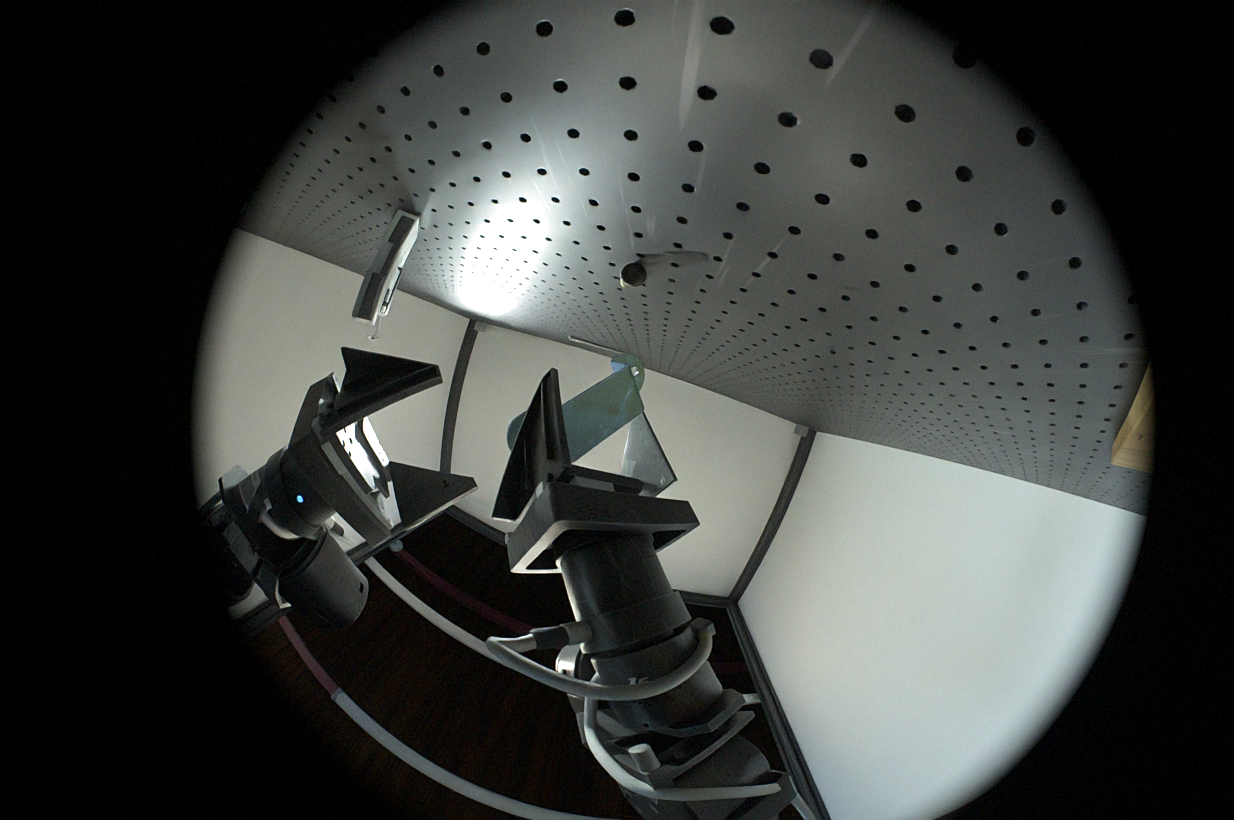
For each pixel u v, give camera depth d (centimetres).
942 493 30.7
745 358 32.8
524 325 60.6
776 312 17.0
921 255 5.1
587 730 5.6
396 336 40.2
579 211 10.6
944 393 13.3
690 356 43.6
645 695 5.5
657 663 7.5
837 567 53.1
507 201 9.2
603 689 5.2
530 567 11.3
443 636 88.0
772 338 22.4
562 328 51.9
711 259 13.2
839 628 41.0
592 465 85.6
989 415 10.2
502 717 61.5
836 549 56.7
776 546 85.6
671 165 6.5
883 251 6.4
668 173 7.0
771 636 62.3
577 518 9.1
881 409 27.1
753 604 81.5
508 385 80.4
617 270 18.2
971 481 24.1
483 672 86.8
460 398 78.9
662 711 5.8
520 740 51.3
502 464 83.0
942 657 12.7
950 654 11.6
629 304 26.1
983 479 21.3
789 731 27.8
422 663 55.4
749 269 12.9
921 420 22.1
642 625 8.6
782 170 5.2
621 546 11.4
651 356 56.6
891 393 20.5
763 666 55.8
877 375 18.6
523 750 44.5
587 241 14.1
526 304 36.2
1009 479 15.2
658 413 85.4
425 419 63.8
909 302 8.1
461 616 116.6
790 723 30.5
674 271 16.2
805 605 57.0
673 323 28.5
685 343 36.0
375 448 9.8
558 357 81.0
